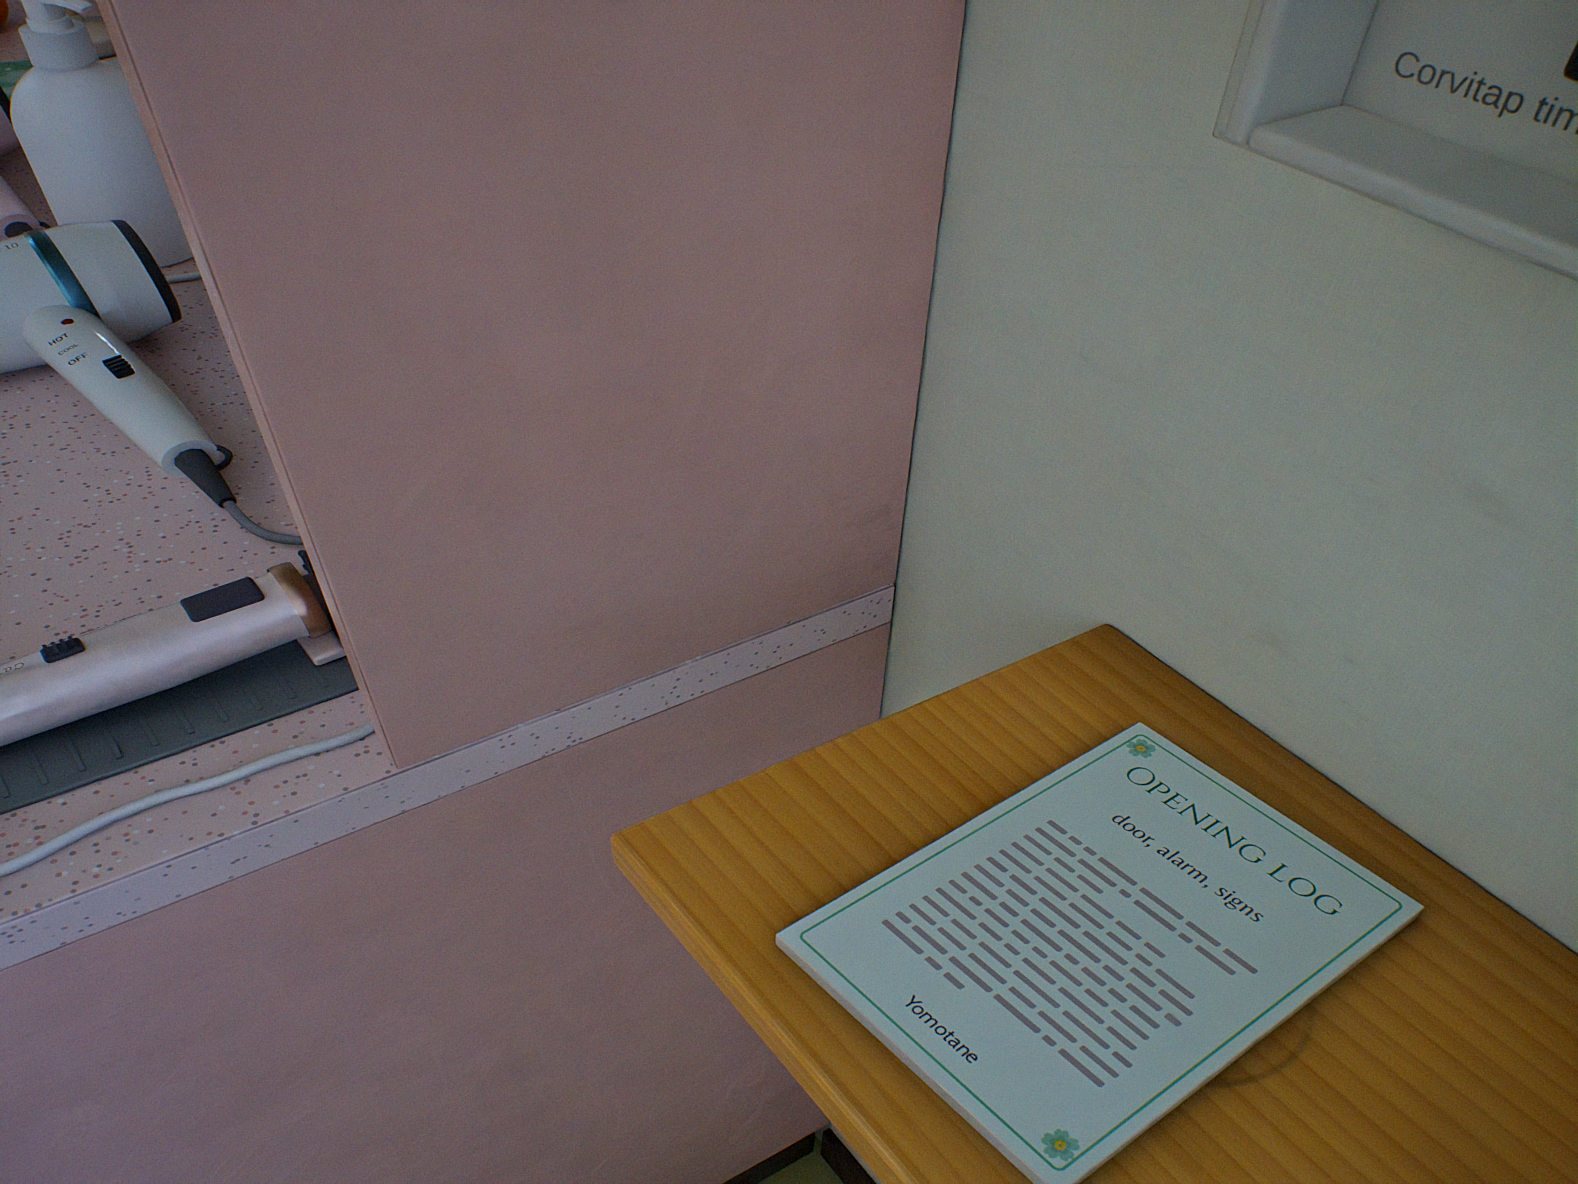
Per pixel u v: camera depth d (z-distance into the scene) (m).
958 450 0.524
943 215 0.464
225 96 0.312
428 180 0.353
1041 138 0.410
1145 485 0.446
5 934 0.465
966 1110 0.341
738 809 0.423
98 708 0.518
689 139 0.387
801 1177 1.197
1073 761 0.433
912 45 0.406
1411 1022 0.370
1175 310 0.399
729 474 0.498
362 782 0.513
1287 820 0.417
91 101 0.748
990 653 0.577
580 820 0.610
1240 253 0.369
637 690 0.561
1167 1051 0.355
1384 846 0.418
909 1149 0.339
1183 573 0.451
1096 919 0.386
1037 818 0.415
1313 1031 0.367
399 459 0.412
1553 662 0.350
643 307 0.421
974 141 0.434
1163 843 0.408
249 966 0.554
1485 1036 0.367
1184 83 0.358
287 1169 0.695
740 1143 1.066
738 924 0.390
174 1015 0.551
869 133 0.421
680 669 0.568
